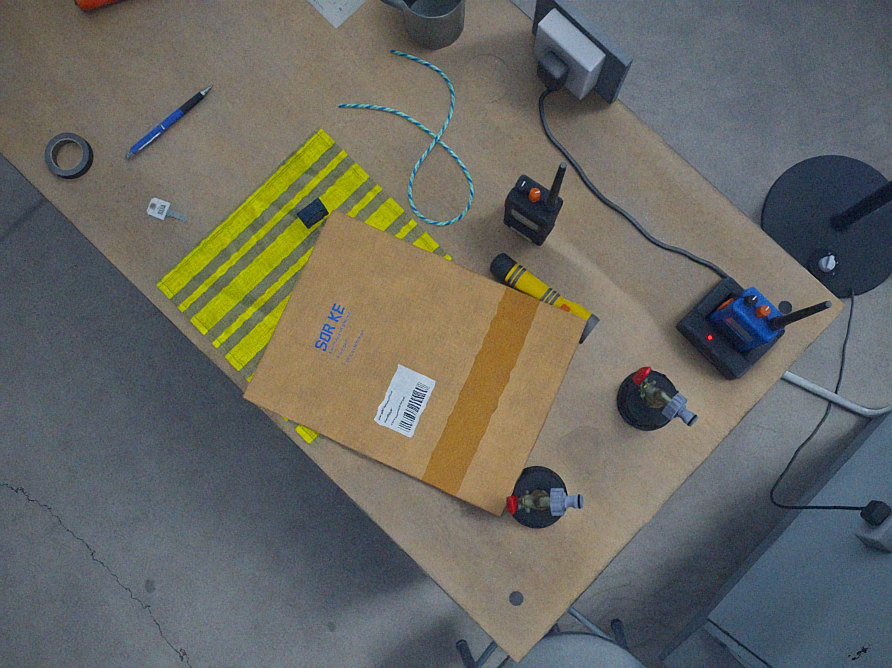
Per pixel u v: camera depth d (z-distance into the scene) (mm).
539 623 993
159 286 1032
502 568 999
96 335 1834
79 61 1063
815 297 1031
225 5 1070
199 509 1796
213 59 1063
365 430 1005
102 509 1796
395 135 1052
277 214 1041
